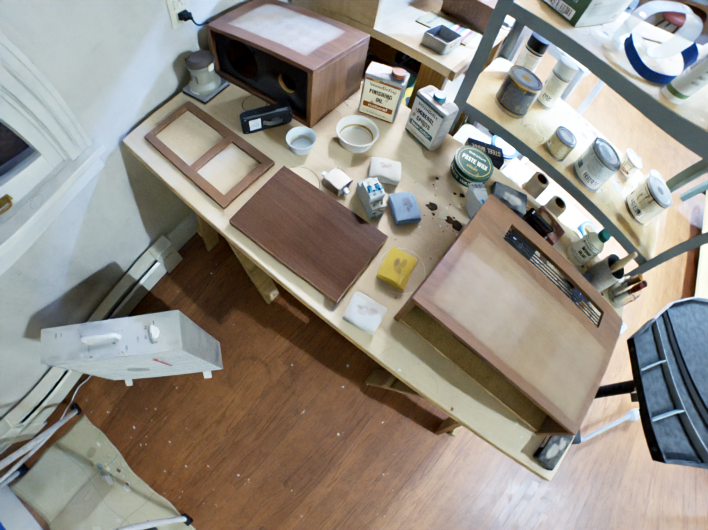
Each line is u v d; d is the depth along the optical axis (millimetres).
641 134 2483
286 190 832
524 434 700
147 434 1259
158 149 850
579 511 1292
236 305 1519
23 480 1095
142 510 1121
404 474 1333
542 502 1305
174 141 876
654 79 544
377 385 1333
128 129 903
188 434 1292
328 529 1210
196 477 1225
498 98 910
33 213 694
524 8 575
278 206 815
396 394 1458
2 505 1033
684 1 2465
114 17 608
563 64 790
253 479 1260
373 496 1286
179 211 1426
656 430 776
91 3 558
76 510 1080
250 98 955
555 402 585
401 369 731
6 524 1001
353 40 804
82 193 881
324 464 1320
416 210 837
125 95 802
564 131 835
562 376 605
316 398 1418
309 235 797
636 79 541
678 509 1342
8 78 522
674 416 798
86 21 570
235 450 1297
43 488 1092
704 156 534
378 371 1429
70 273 1010
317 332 1518
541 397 587
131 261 1323
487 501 1303
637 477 1376
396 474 1331
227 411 1353
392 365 733
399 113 989
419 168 922
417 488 1313
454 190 910
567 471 1369
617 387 1083
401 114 989
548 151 880
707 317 952
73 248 967
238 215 796
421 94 831
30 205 700
